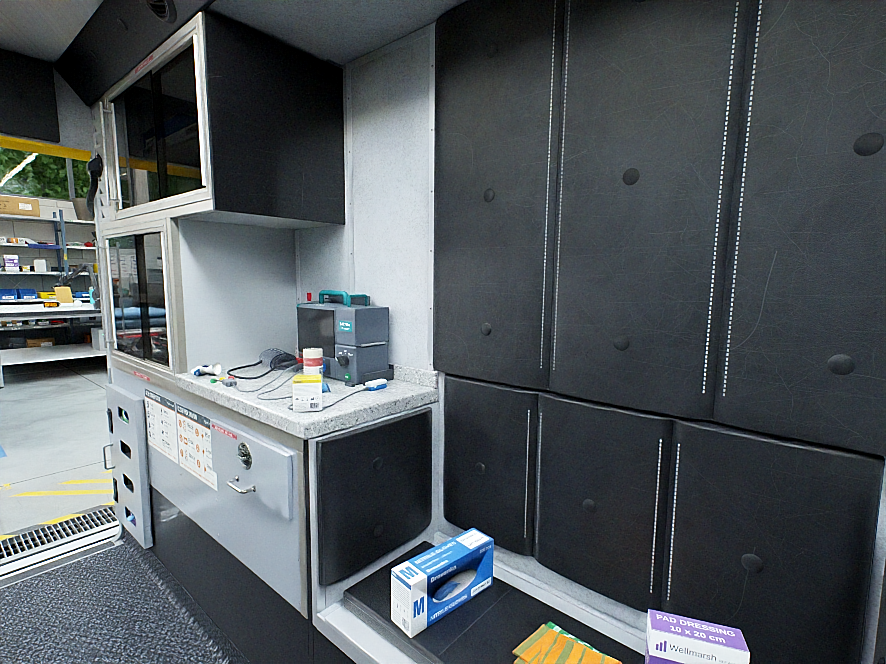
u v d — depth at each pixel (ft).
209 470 4.581
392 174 4.483
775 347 2.510
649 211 2.860
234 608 4.468
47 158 32.678
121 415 6.246
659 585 3.070
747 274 2.574
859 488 2.344
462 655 2.877
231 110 4.024
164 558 5.716
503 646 2.950
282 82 4.348
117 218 5.701
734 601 2.730
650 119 2.812
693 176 2.696
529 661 2.804
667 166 2.775
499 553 4.028
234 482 4.137
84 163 34.790
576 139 3.133
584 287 3.178
